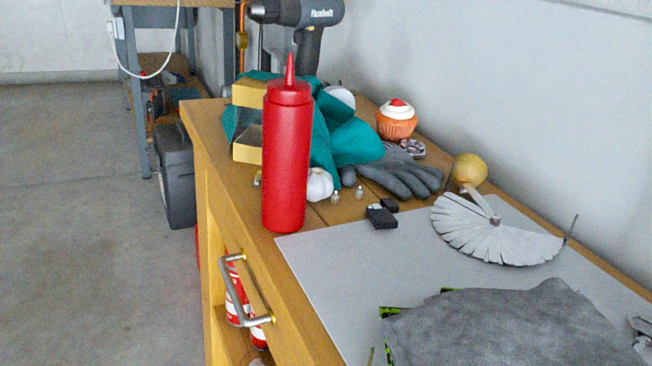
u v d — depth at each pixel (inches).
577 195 22.98
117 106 121.91
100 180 88.53
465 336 13.45
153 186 88.50
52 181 86.55
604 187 21.64
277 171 19.17
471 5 27.68
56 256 68.53
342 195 24.38
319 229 21.20
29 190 83.15
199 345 56.92
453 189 26.20
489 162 28.11
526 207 26.00
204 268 39.25
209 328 41.67
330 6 30.03
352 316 16.62
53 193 83.06
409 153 29.07
